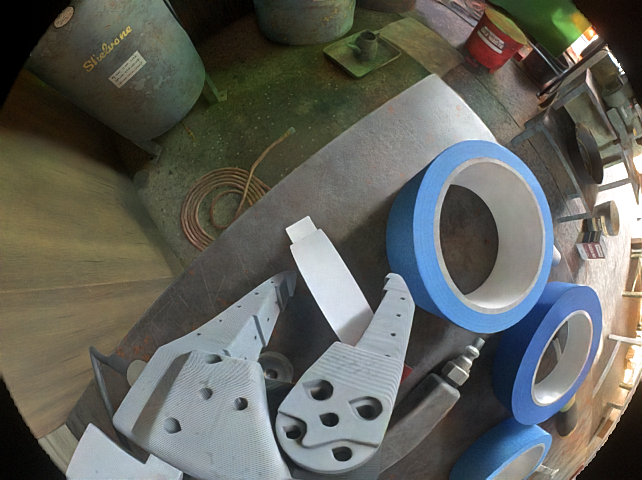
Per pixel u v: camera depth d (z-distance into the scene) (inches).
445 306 4.26
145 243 33.57
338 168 6.31
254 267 6.15
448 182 4.39
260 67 43.63
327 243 4.13
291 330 6.07
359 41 39.05
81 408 5.62
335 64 43.82
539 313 4.93
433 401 5.14
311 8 33.07
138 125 29.32
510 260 5.53
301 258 4.11
